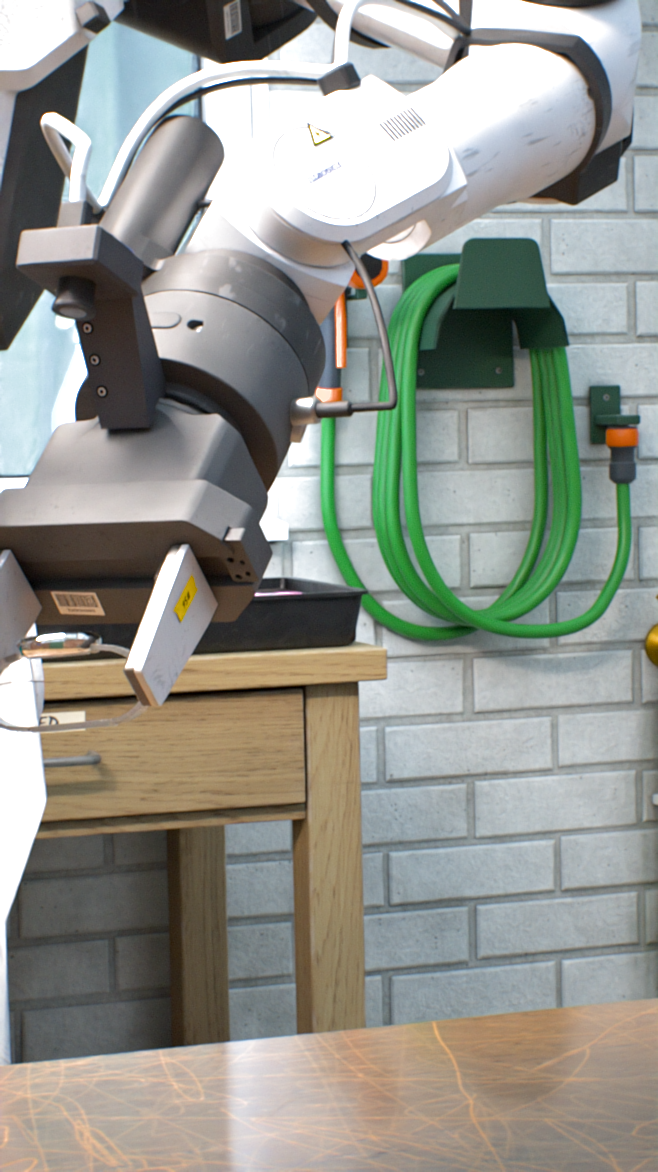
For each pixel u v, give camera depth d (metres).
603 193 3.321
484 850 3.313
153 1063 1.353
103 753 2.583
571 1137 1.202
